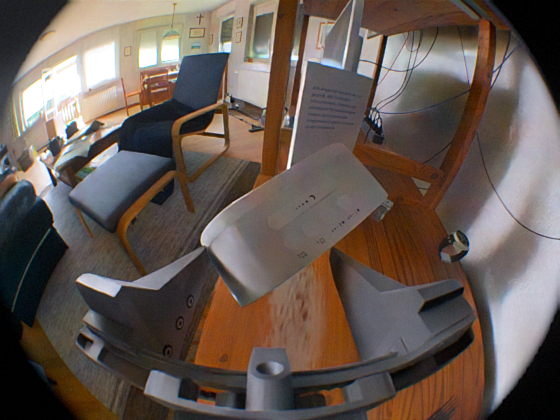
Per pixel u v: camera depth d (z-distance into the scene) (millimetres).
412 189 519
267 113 349
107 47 2069
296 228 104
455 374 120
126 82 3094
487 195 298
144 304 54
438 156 533
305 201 109
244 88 3070
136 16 1820
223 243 105
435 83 494
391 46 818
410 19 338
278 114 348
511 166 203
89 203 592
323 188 112
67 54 1168
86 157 953
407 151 759
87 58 1819
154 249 930
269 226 104
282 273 96
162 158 912
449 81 405
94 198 617
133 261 706
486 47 114
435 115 532
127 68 2860
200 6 2458
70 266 657
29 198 357
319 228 104
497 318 166
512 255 183
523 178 163
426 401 103
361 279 84
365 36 1284
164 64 3544
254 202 109
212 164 1634
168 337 66
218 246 107
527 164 144
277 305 228
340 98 243
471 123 258
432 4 164
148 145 1158
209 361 161
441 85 459
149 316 56
